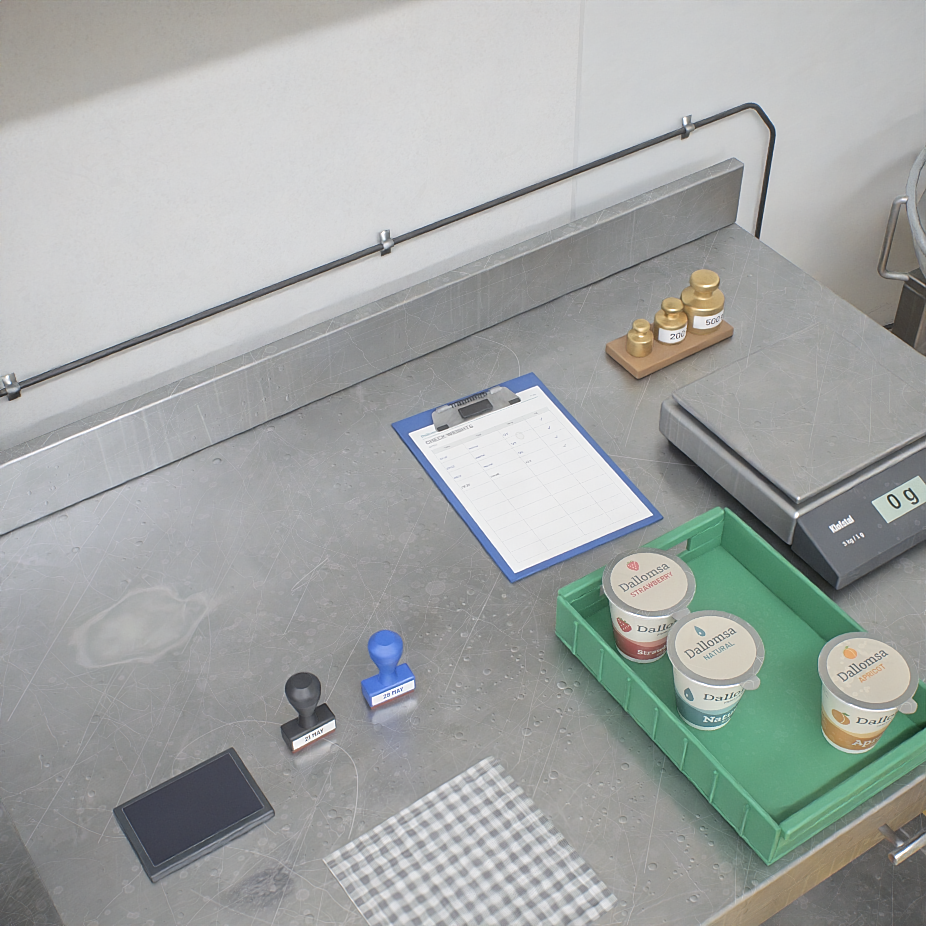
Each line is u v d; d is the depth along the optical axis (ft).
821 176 5.964
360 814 3.569
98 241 4.137
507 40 4.564
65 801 3.606
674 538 4.023
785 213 5.974
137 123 3.982
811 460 4.186
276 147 4.299
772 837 3.366
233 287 4.524
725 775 3.449
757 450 4.220
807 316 5.010
